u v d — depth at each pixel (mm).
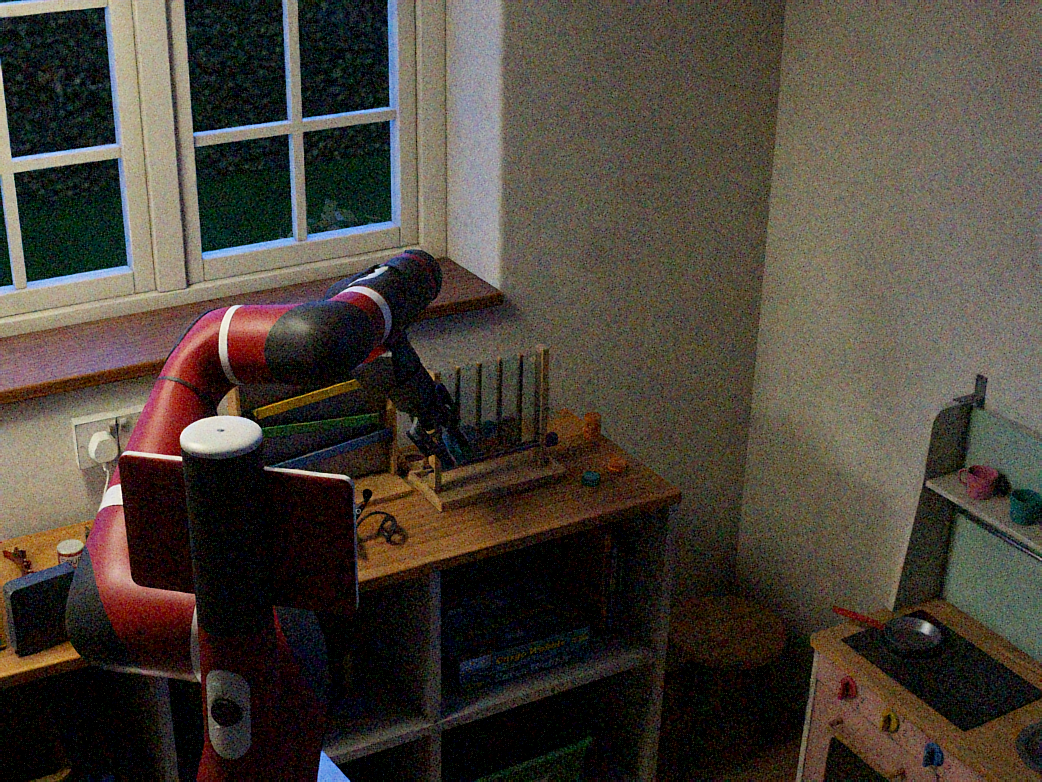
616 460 2619
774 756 3019
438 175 2809
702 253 2905
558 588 2838
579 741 2699
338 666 2654
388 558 2348
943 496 2550
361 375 2263
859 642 2514
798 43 2763
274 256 2735
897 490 2746
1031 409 2400
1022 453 2401
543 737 2877
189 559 1495
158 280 2627
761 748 3046
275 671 1501
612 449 2692
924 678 2409
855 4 2600
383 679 2615
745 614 3031
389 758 2718
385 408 2558
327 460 2545
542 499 2521
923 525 2554
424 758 2548
